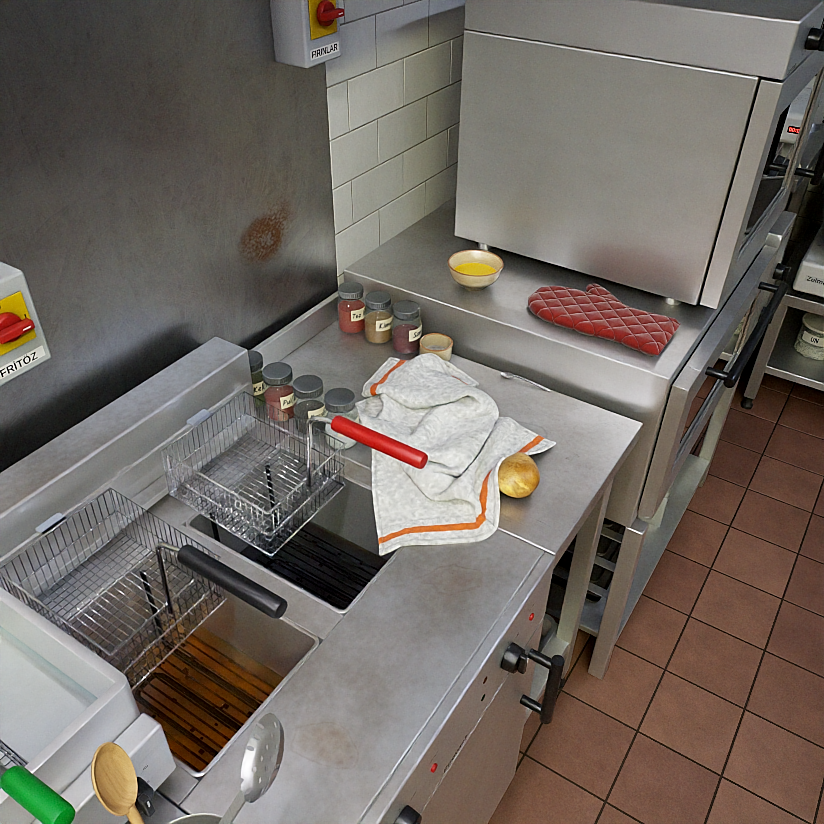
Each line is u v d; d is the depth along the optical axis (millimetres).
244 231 1454
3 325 1008
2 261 1068
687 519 2468
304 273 1656
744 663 2060
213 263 1414
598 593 1909
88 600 1149
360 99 1609
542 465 1391
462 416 1453
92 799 789
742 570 2308
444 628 1117
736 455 2711
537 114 1546
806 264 2500
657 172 1477
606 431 1468
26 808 674
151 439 1256
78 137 1099
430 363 1583
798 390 3012
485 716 1198
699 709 1955
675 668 2046
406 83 1727
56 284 1153
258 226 1482
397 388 1493
